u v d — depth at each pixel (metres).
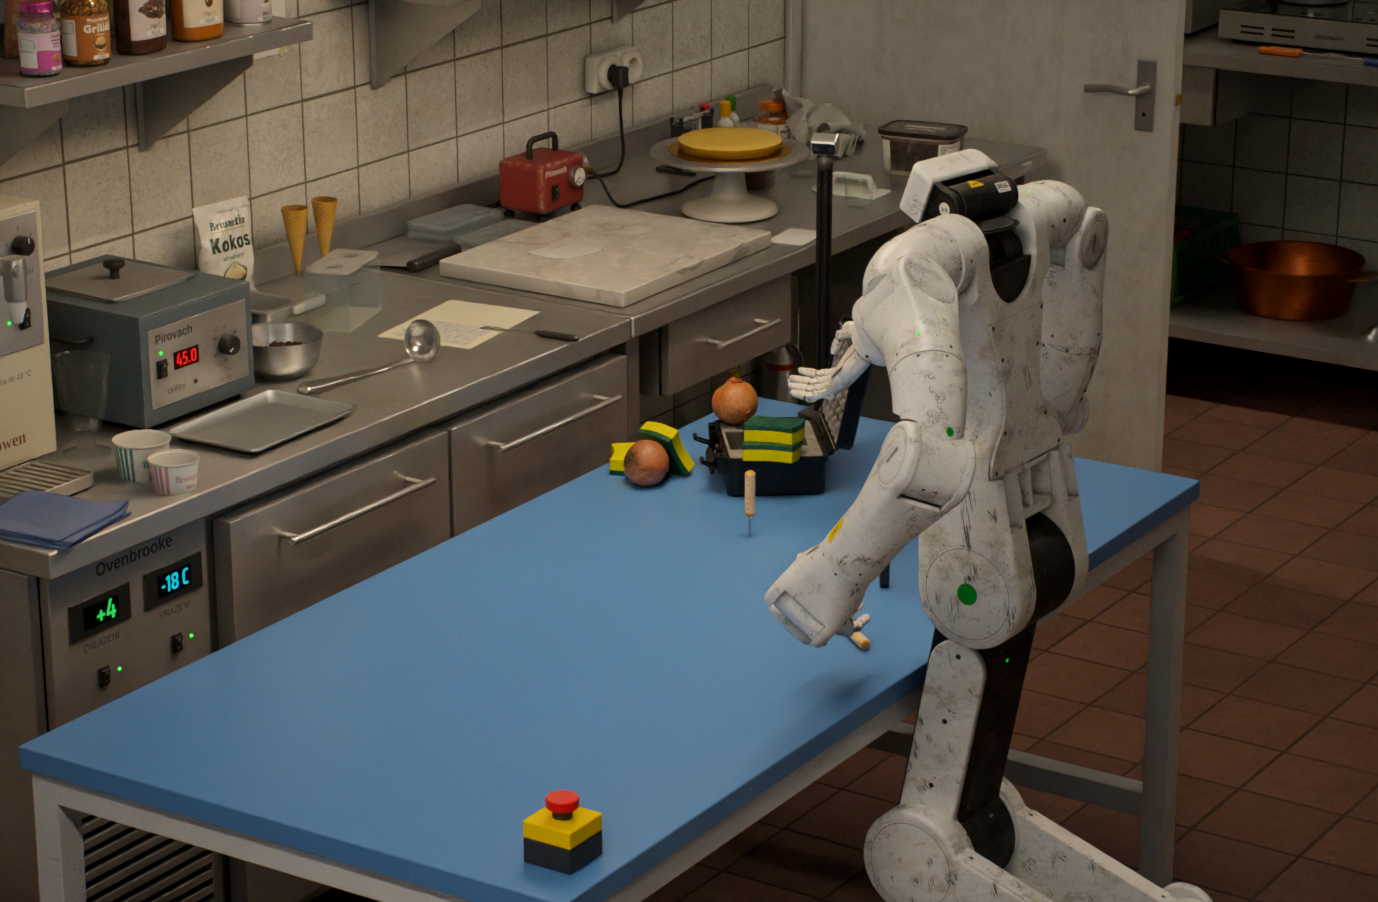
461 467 5.086
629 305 5.503
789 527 4.827
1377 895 5.343
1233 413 7.871
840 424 4.935
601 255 5.708
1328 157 8.292
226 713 4.144
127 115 5.305
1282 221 8.411
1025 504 4.155
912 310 3.812
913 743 4.285
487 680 4.249
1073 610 6.587
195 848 4.729
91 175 5.258
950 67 6.900
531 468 5.254
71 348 4.831
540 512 4.892
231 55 5.077
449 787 3.921
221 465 4.672
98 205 5.284
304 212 5.545
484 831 3.801
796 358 7.305
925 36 6.914
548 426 5.205
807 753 4.062
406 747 4.038
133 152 5.333
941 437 3.712
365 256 5.815
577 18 6.351
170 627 4.592
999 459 4.075
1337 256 8.128
